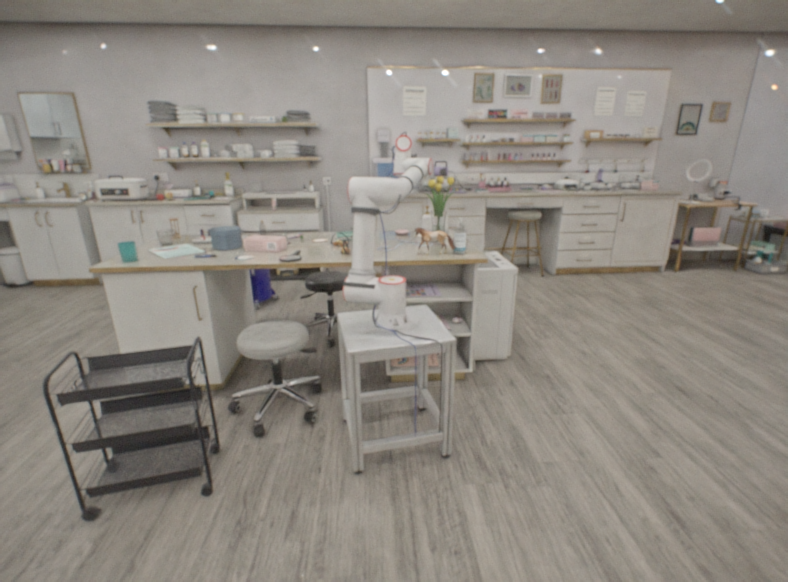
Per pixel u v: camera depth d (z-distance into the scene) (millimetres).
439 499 1647
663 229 4412
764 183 4867
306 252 2316
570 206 4260
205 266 2080
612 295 3902
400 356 1645
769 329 3159
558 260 4438
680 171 4758
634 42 4295
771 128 4669
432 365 2433
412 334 1728
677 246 4684
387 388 2410
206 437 1869
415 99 4295
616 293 3955
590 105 4439
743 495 1657
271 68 4134
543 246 4764
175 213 4041
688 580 1334
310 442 1970
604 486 1705
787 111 4622
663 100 4477
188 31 3985
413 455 1883
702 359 2719
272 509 1605
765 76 4487
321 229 4408
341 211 4628
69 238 4067
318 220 4210
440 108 4342
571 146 4561
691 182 4808
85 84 4063
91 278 4268
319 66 4159
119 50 3994
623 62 4348
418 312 1959
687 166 4746
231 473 1785
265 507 1614
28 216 3976
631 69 4353
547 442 1962
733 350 2837
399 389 2150
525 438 1989
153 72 4072
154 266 2062
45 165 4184
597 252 4441
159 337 2205
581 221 4319
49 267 4142
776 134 4694
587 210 4287
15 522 1555
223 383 2424
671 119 4567
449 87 4285
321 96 4246
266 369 2626
